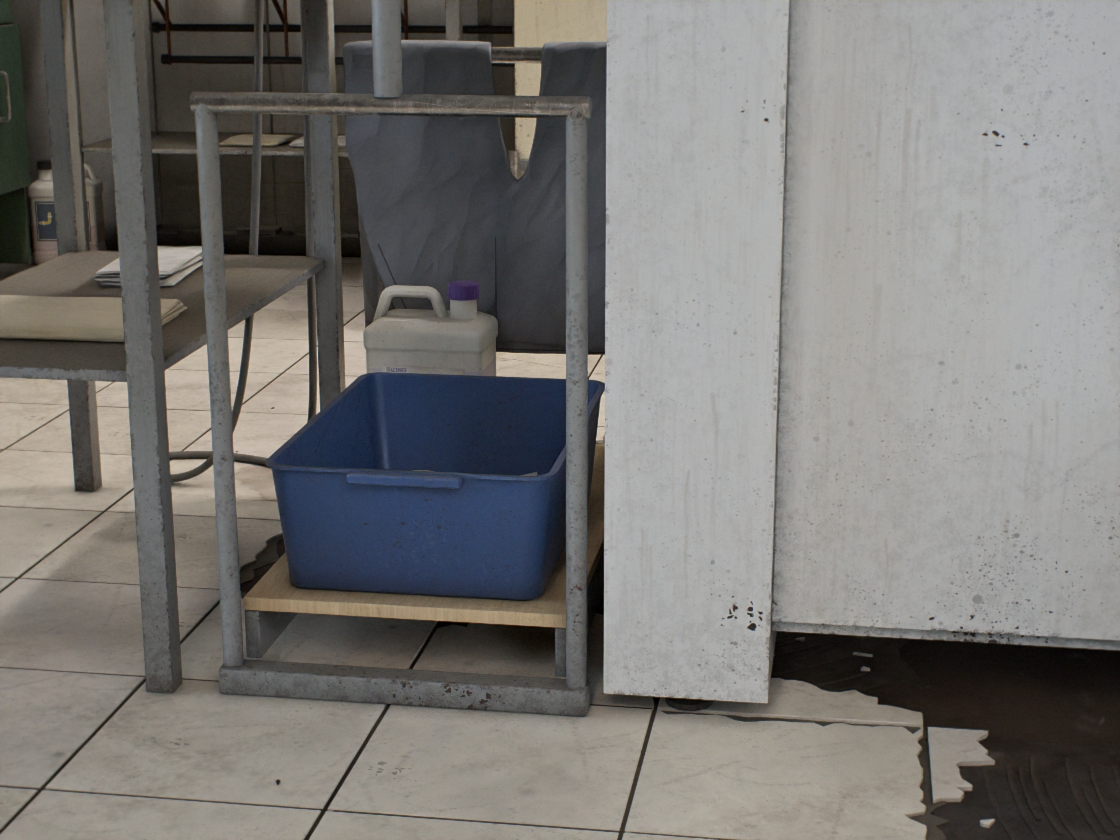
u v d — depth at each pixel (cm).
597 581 255.6
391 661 248.5
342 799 209.7
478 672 244.8
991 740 225.7
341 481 234.5
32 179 555.4
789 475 223.8
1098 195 209.8
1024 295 214.0
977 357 216.6
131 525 304.5
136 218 222.6
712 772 216.0
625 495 223.6
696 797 209.9
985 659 249.3
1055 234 211.7
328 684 235.2
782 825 203.4
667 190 213.4
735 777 214.8
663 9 208.3
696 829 202.6
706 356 217.6
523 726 228.5
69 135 306.4
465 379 280.4
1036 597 222.8
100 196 537.1
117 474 332.5
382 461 284.2
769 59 207.9
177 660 239.2
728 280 214.9
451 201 301.1
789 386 221.1
